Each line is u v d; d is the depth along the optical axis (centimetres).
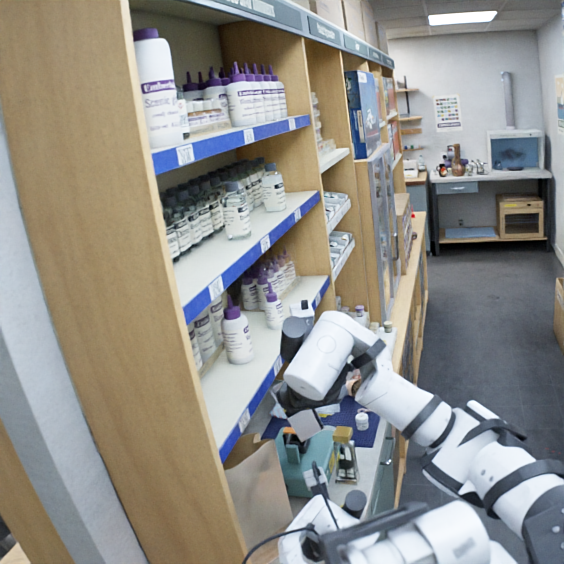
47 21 58.1
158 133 73.3
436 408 69.8
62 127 62.9
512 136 497.2
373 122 224.4
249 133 96.3
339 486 118.1
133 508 87.6
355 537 34.5
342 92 185.0
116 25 55.9
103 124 61.1
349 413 147.2
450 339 364.5
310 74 185.7
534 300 403.8
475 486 62.7
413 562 33.3
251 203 127.7
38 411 71.5
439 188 518.4
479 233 543.9
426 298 415.4
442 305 423.0
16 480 83.8
